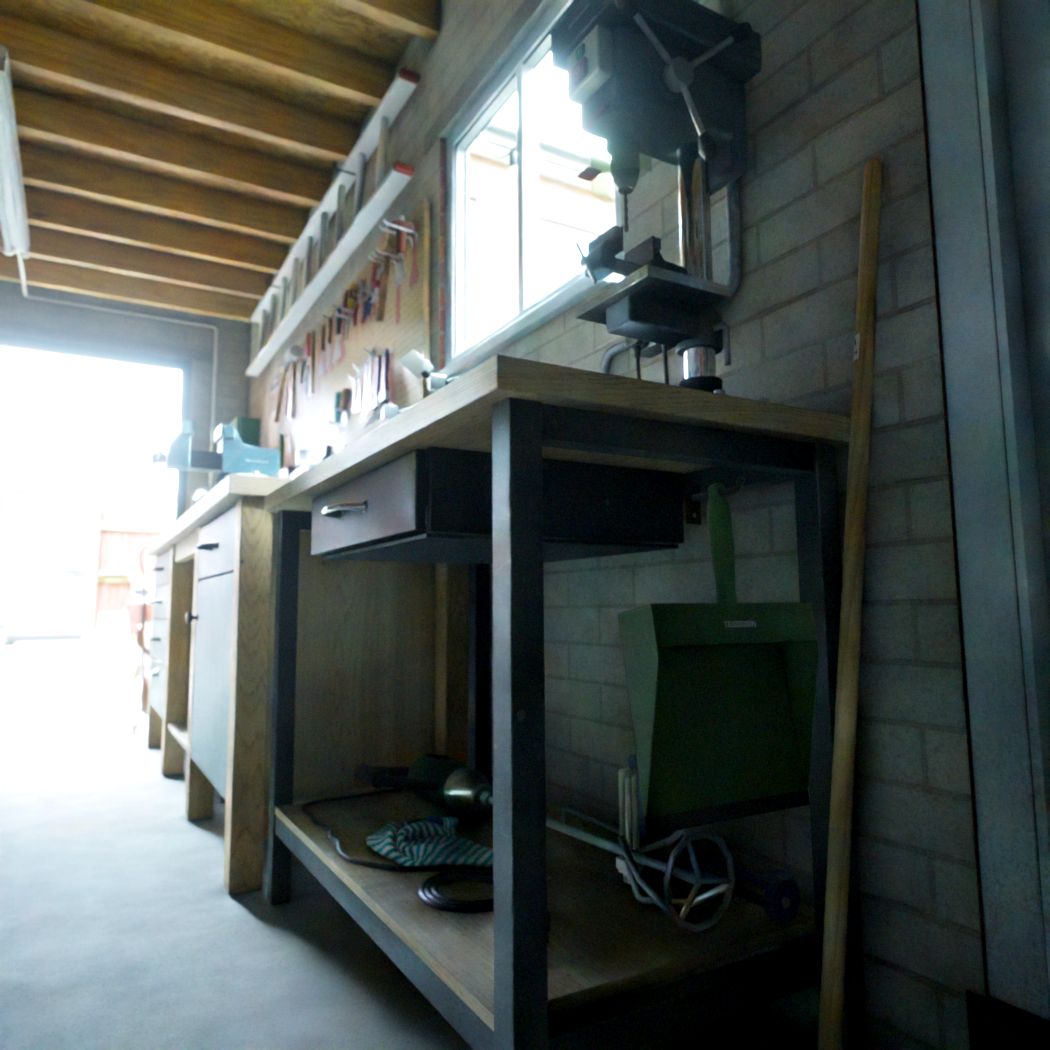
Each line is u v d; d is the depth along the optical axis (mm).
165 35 2447
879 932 986
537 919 757
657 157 1197
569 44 1112
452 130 2370
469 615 1912
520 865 754
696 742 807
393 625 1960
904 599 980
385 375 2575
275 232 3743
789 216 1174
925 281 977
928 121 988
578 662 1601
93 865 1848
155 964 1325
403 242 2439
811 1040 1066
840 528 1067
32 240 3927
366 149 2901
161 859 1889
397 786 1488
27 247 3754
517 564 787
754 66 1158
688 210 1150
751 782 829
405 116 2683
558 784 1643
